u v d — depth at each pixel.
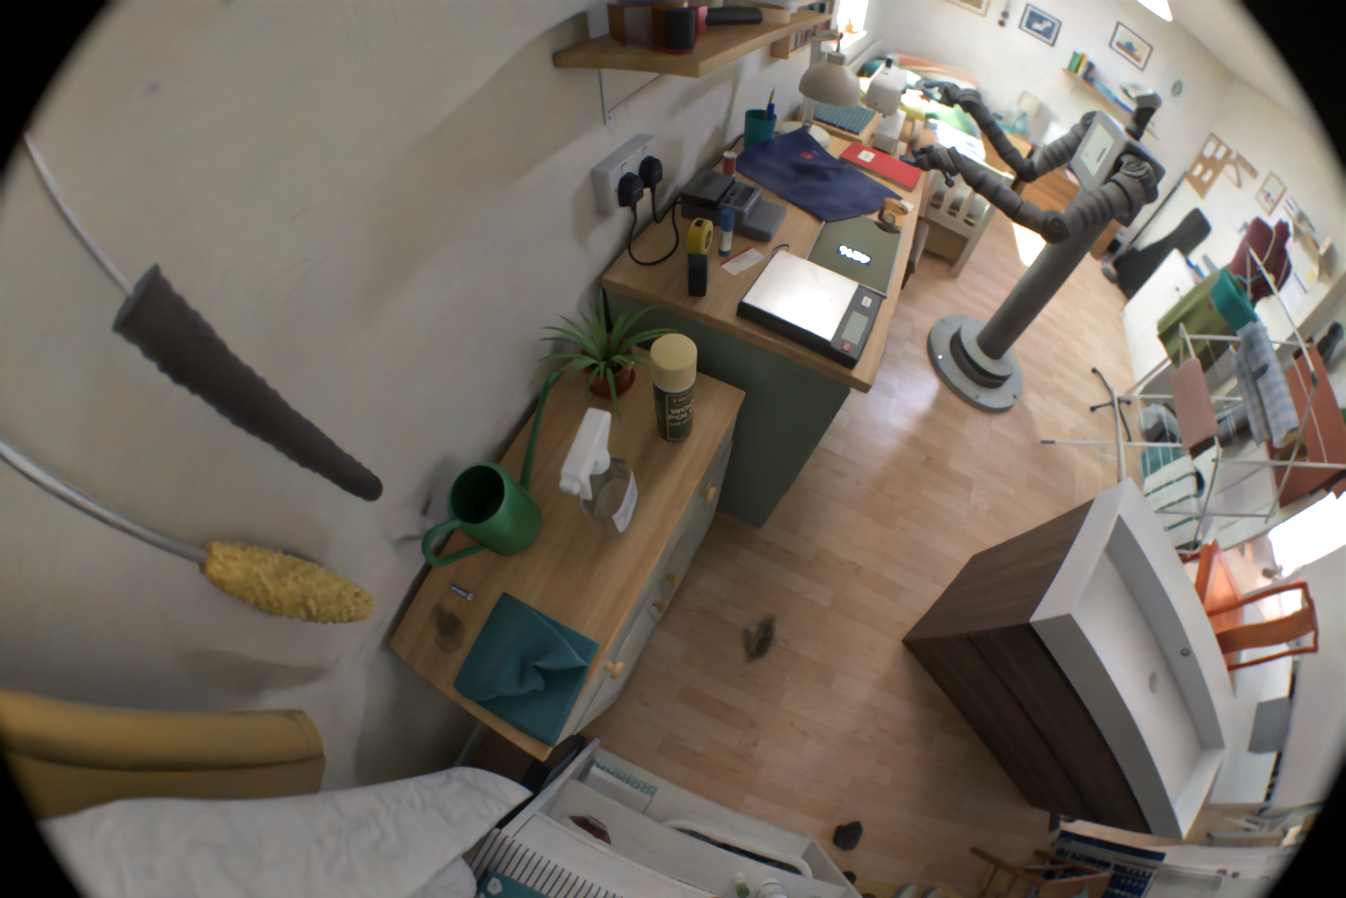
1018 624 0.756
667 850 0.742
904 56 1.968
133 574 0.180
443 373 0.527
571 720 0.607
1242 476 1.010
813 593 1.390
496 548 0.604
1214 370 1.178
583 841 0.553
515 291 0.585
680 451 0.715
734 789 1.141
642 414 0.743
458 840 0.239
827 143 0.948
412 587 0.637
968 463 1.570
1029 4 1.204
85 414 0.115
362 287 0.353
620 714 1.244
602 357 0.715
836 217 0.806
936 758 1.136
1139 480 1.521
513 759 1.173
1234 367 0.590
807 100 0.882
